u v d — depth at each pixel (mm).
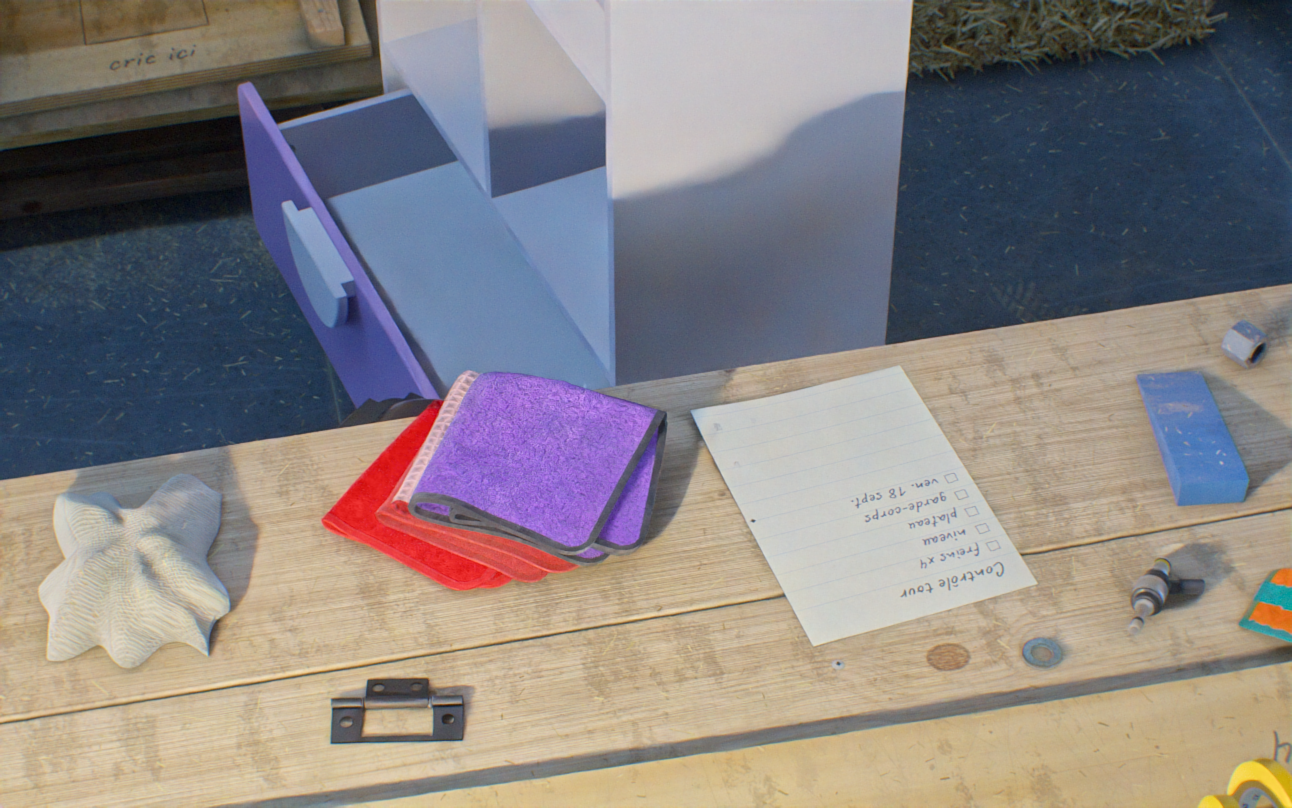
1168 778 1418
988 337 1714
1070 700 1460
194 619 1516
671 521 1592
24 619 1534
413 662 1509
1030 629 1524
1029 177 3090
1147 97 3209
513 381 1620
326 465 1629
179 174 3062
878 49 2176
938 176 3091
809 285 2329
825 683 1495
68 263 2985
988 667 1503
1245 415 1657
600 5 2049
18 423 2788
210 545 1577
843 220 2293
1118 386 1678
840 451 1635
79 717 1479
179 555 1523
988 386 1679
